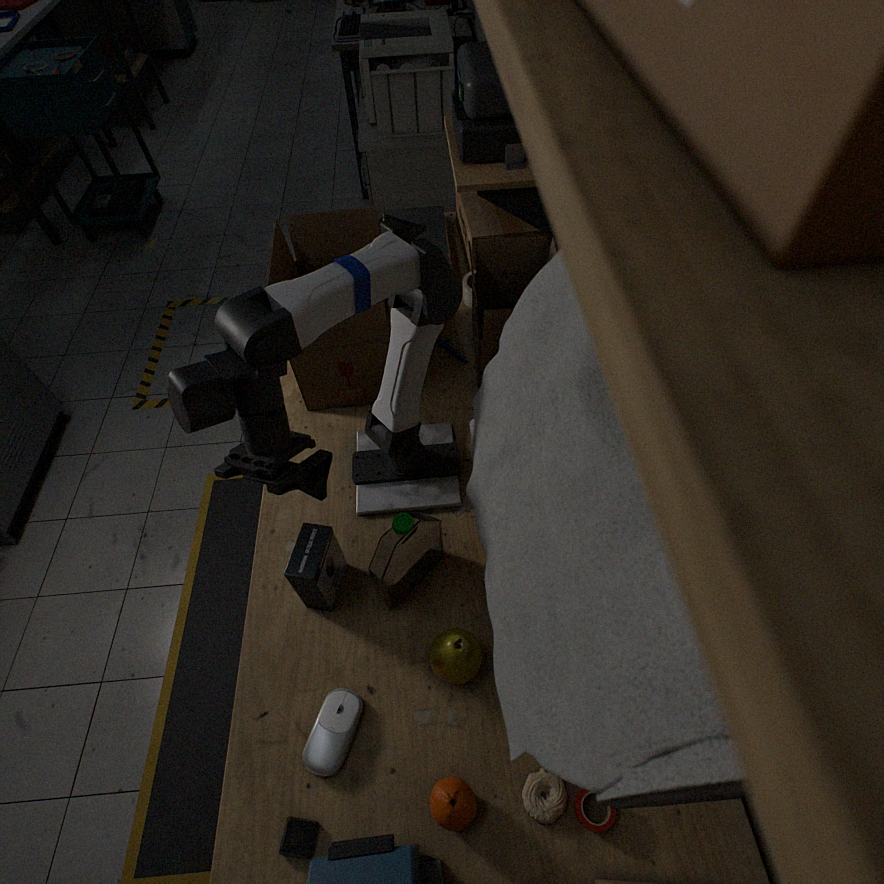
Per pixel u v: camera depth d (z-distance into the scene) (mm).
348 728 750
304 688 800
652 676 253
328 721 755
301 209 3187
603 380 337
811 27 80
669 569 266
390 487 987
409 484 989
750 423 75
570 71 147
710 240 100
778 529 66
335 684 802
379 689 796
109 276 2864
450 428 1062
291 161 3528
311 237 1105
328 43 4741
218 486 2059
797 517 67
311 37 4846
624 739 263
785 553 64
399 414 848
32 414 2050
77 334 2602
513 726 433
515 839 687
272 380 635
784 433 74
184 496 2044
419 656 822
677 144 122
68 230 3134
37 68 2520
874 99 72
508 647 415
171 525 1973
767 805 60
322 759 729
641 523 284
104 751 1548
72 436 2233
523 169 1137
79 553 1919
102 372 2445
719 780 220
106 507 2027
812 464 71
